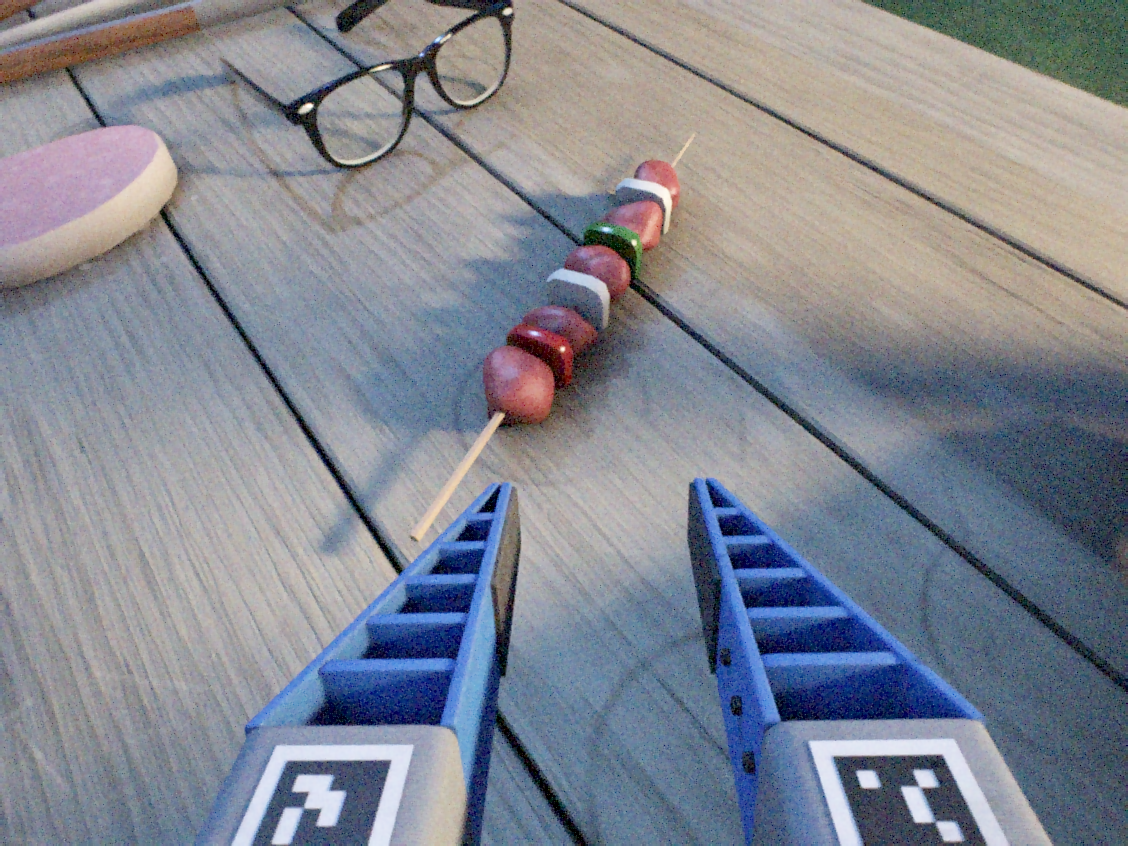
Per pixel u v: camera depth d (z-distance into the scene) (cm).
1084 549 23.6
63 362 30.9
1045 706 20.7
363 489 26.3
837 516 24.8
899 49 44.3
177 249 35.4
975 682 21.2
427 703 10.0
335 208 36.8
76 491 26.8
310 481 26.6
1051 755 19.9
